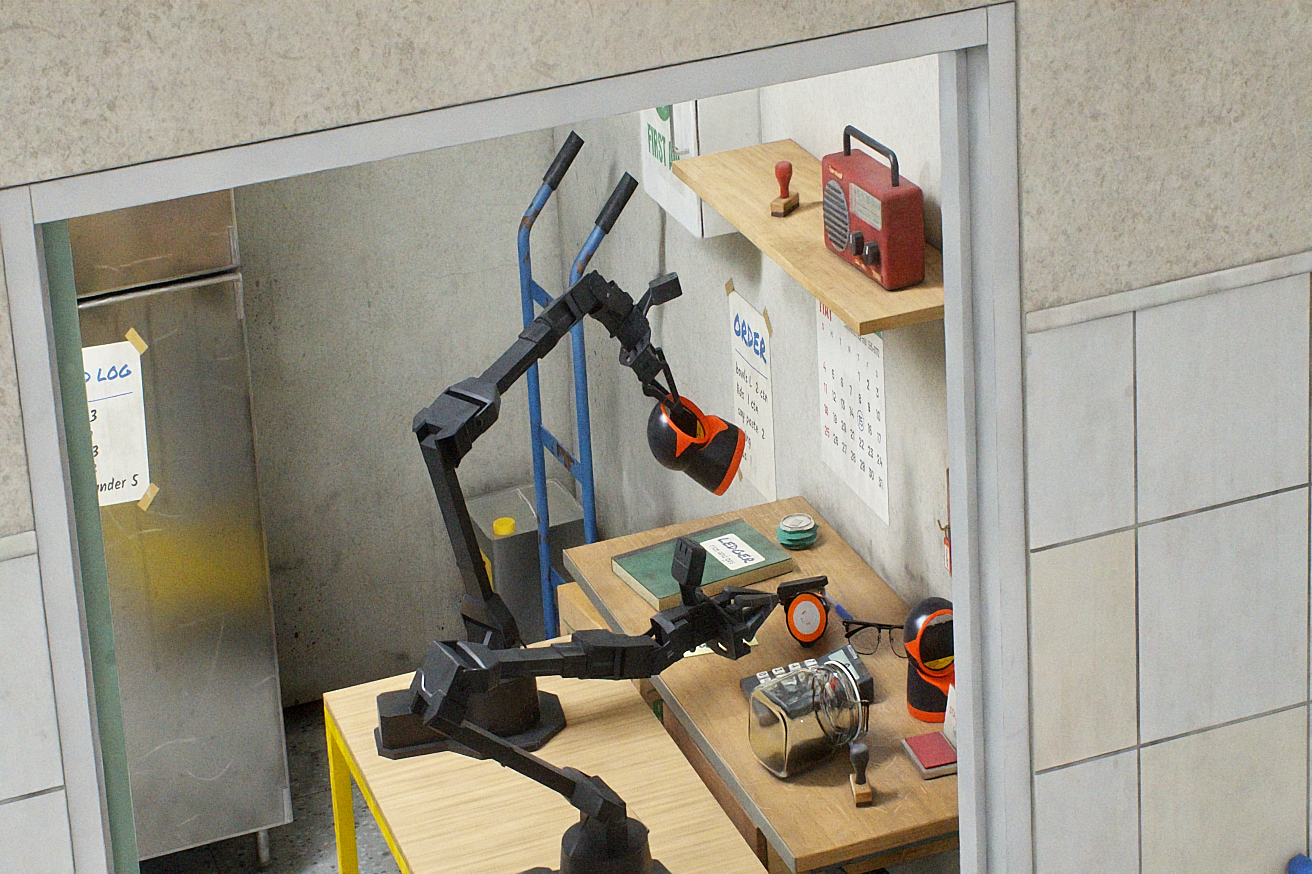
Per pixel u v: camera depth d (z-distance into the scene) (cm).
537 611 680.9
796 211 502.5
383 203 674.5
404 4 273.4
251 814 618.0
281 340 674.6
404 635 702.1
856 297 465.3
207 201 583.3
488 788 467.2
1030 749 316.2
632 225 635.3
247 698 611.5
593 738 478.7
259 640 609.2
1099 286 304.3
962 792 327.8
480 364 691.6
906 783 461.6
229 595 604.7
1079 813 319.2
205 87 269.3
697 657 503.7
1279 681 323.4
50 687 278.4
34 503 274.4
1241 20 302.1
